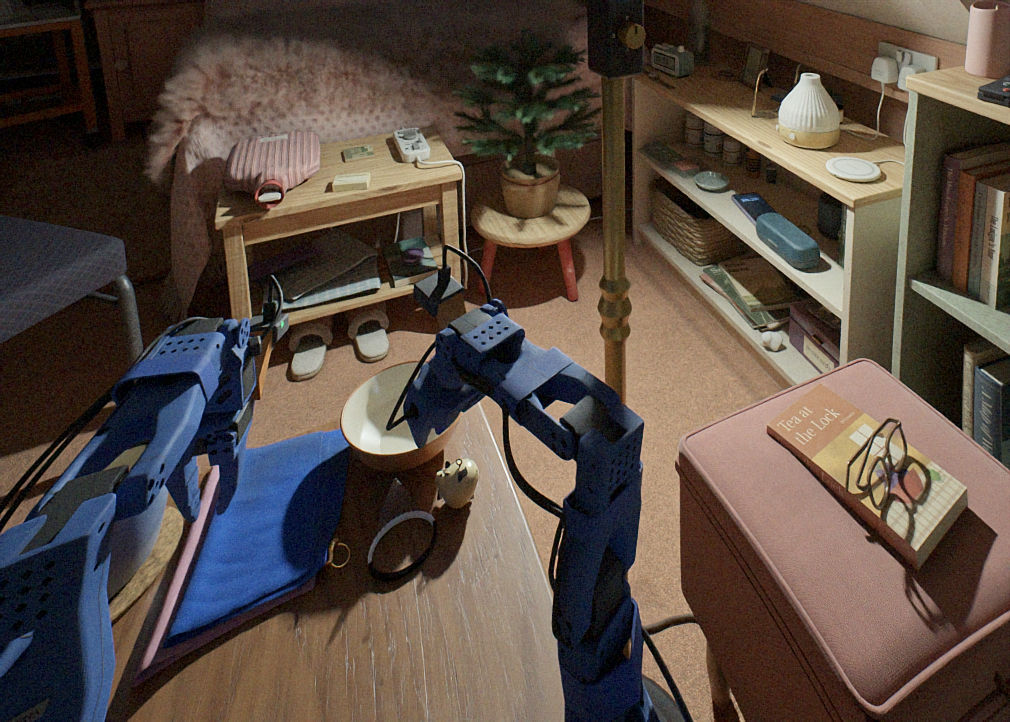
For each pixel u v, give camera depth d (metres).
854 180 1.398
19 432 1.665
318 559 0.735
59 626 0.482
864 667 0.831
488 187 2.298
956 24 1.391
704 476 1.018
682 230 2.037
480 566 0.729
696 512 1.047
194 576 0.737
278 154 1.721
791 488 0.978
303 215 1.647
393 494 0.766
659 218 2.161
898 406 1.130
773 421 1.065
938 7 1.379
